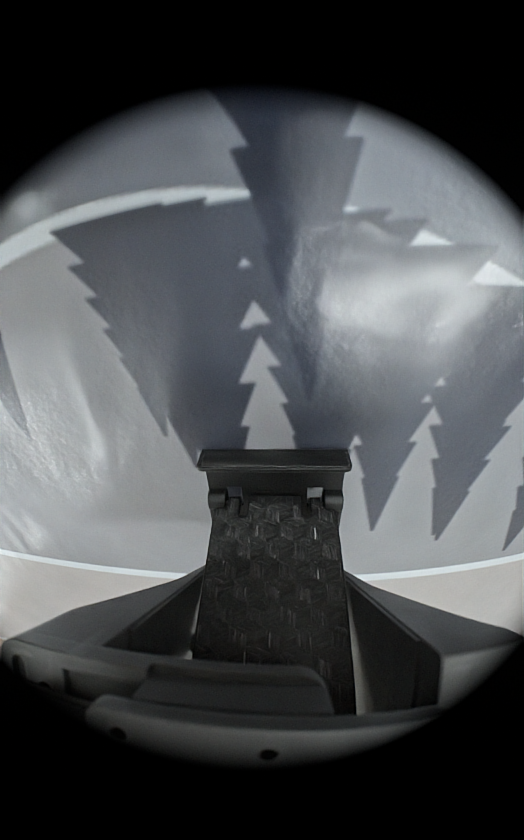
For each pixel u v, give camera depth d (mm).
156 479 134
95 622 59
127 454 127
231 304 92
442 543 144
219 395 109
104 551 169
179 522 149
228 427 116
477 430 108
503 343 90
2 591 226
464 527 137
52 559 182
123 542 162
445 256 79
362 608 86
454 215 73
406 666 57
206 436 119
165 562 169
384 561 154
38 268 89
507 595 171
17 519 162
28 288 92
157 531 154
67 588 202
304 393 106
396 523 138
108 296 93
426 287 84
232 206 77
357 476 124
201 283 89
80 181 75
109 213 80
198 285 89
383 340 94
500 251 76
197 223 80
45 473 138
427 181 69
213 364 103
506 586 165
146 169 73
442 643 51
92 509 149
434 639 53
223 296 91
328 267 84
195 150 70
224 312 93
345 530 143
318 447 118
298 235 80
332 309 90
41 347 104
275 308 91
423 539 143
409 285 85
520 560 150
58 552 176
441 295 85
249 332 96
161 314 95
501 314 86
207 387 108
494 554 148
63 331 100
